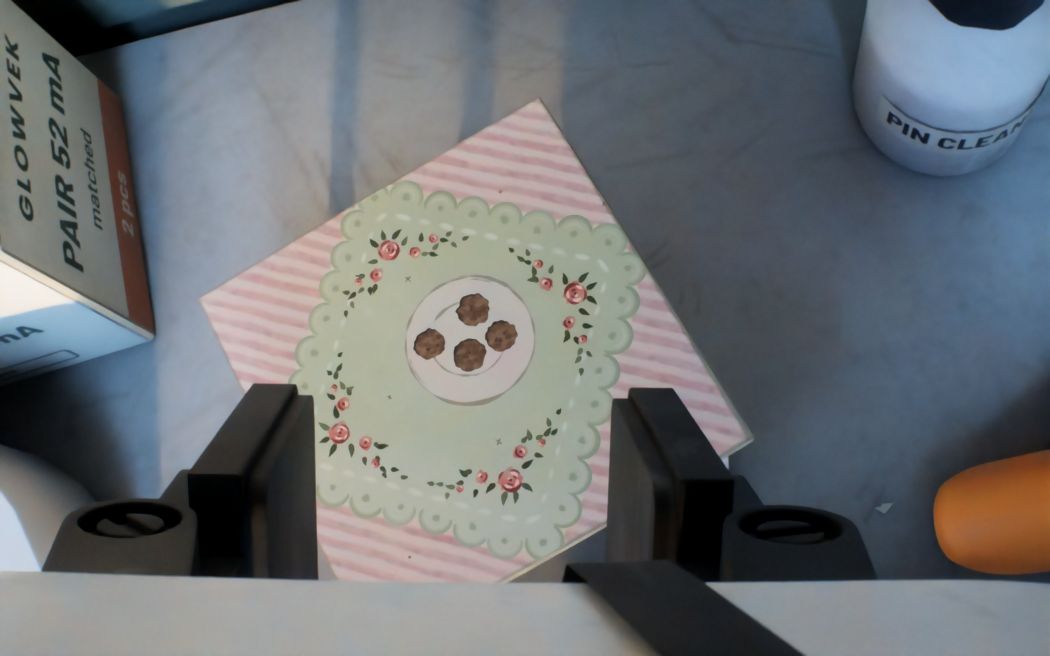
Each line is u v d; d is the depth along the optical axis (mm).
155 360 305
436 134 306
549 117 231
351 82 314
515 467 216
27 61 270
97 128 303
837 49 293
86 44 343
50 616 67
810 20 296
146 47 329
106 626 65
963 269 274
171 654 61
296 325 230
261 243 307
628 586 72
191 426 299
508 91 306
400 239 230
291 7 323
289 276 232
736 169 290
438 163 233
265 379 228
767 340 279
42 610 68
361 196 306
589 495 212
